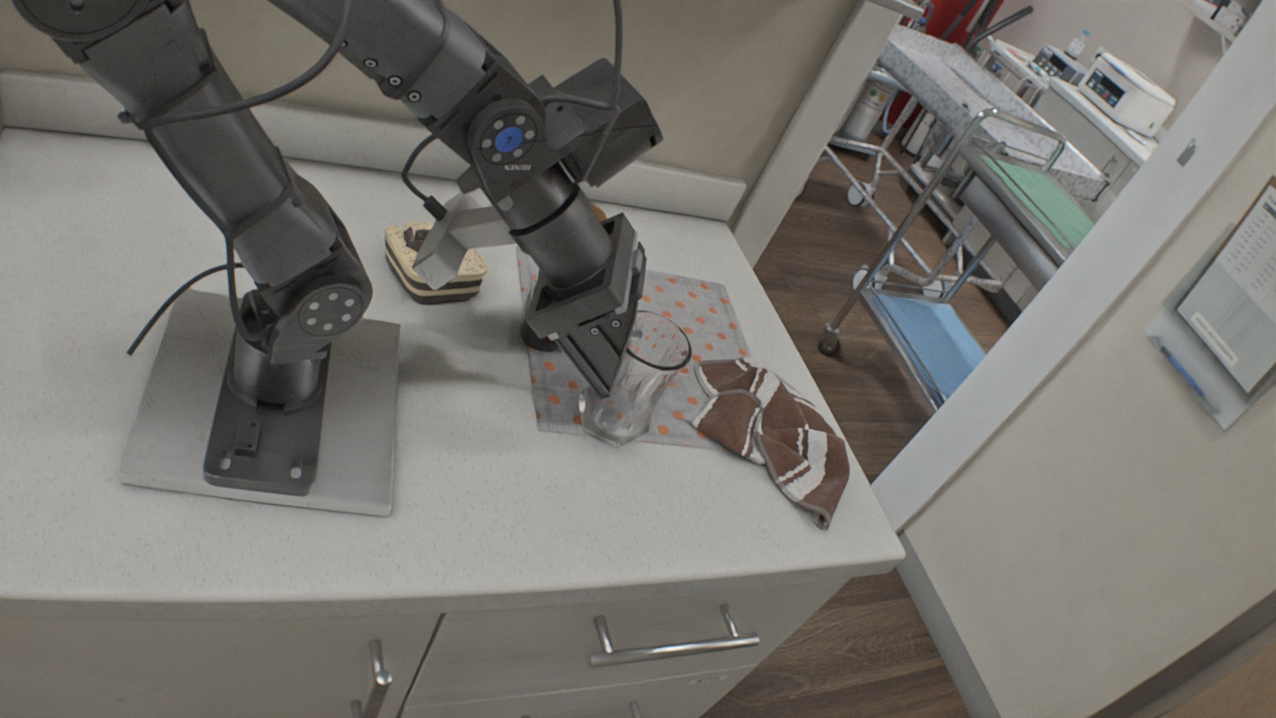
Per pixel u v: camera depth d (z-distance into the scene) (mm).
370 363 646
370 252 763
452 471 621
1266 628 1263
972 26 3629
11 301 561
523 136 491
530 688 774
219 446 527
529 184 547
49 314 568
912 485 1976
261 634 563
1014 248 1953
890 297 2447
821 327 2694
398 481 595
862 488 786
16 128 692
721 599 736
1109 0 3331
